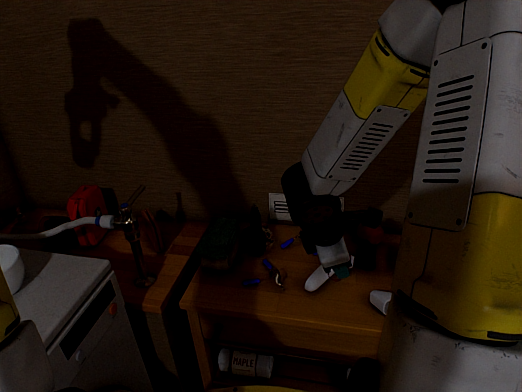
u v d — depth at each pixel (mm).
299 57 835
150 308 860
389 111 397
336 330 755
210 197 1085
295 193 519
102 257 1017
